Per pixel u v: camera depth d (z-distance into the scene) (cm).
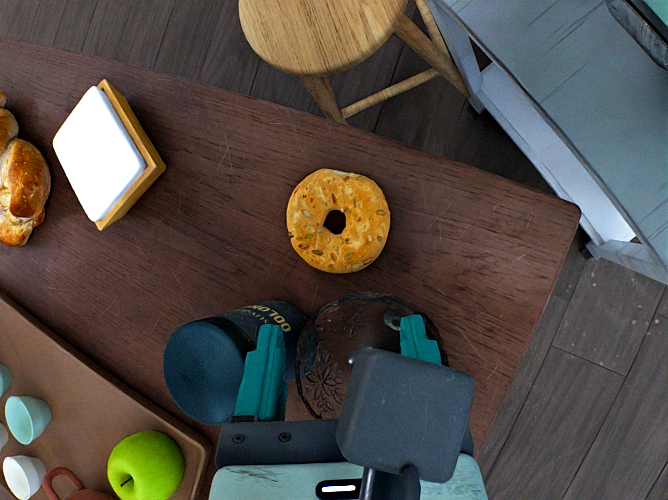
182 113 47.6
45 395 58.1
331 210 41.2
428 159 39.1
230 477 16.3
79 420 55.8
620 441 99.7
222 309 47.1
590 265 100.8
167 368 35.6
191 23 134.5
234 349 33.2
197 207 47.5
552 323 104.4
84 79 52.8
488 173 37.5
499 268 37.6
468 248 38.4
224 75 131.1
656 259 41.8
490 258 37.8
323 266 40.5
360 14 70.3
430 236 39.4
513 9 42.9
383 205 38.9
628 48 39.4
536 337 105.8
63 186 54.8
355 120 118.3
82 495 50.8
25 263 58.4
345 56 71.4
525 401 107.3
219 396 34.0
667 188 39.1
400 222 40.3
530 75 42.9
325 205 40.6
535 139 83.2
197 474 47.0
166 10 137.8
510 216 37.1
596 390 101.4
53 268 56.2
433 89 111.0
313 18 73.2
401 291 40.6
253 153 44.9
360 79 117.2
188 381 34.9
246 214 45.5
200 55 133.8
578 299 102.1
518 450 108.3
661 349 95.8
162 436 48.6
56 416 57.5
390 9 68.4
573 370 103.1
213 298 47.4
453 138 110.1
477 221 38.0
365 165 41.1
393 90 95.1
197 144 47.1
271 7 75.6
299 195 40.5
